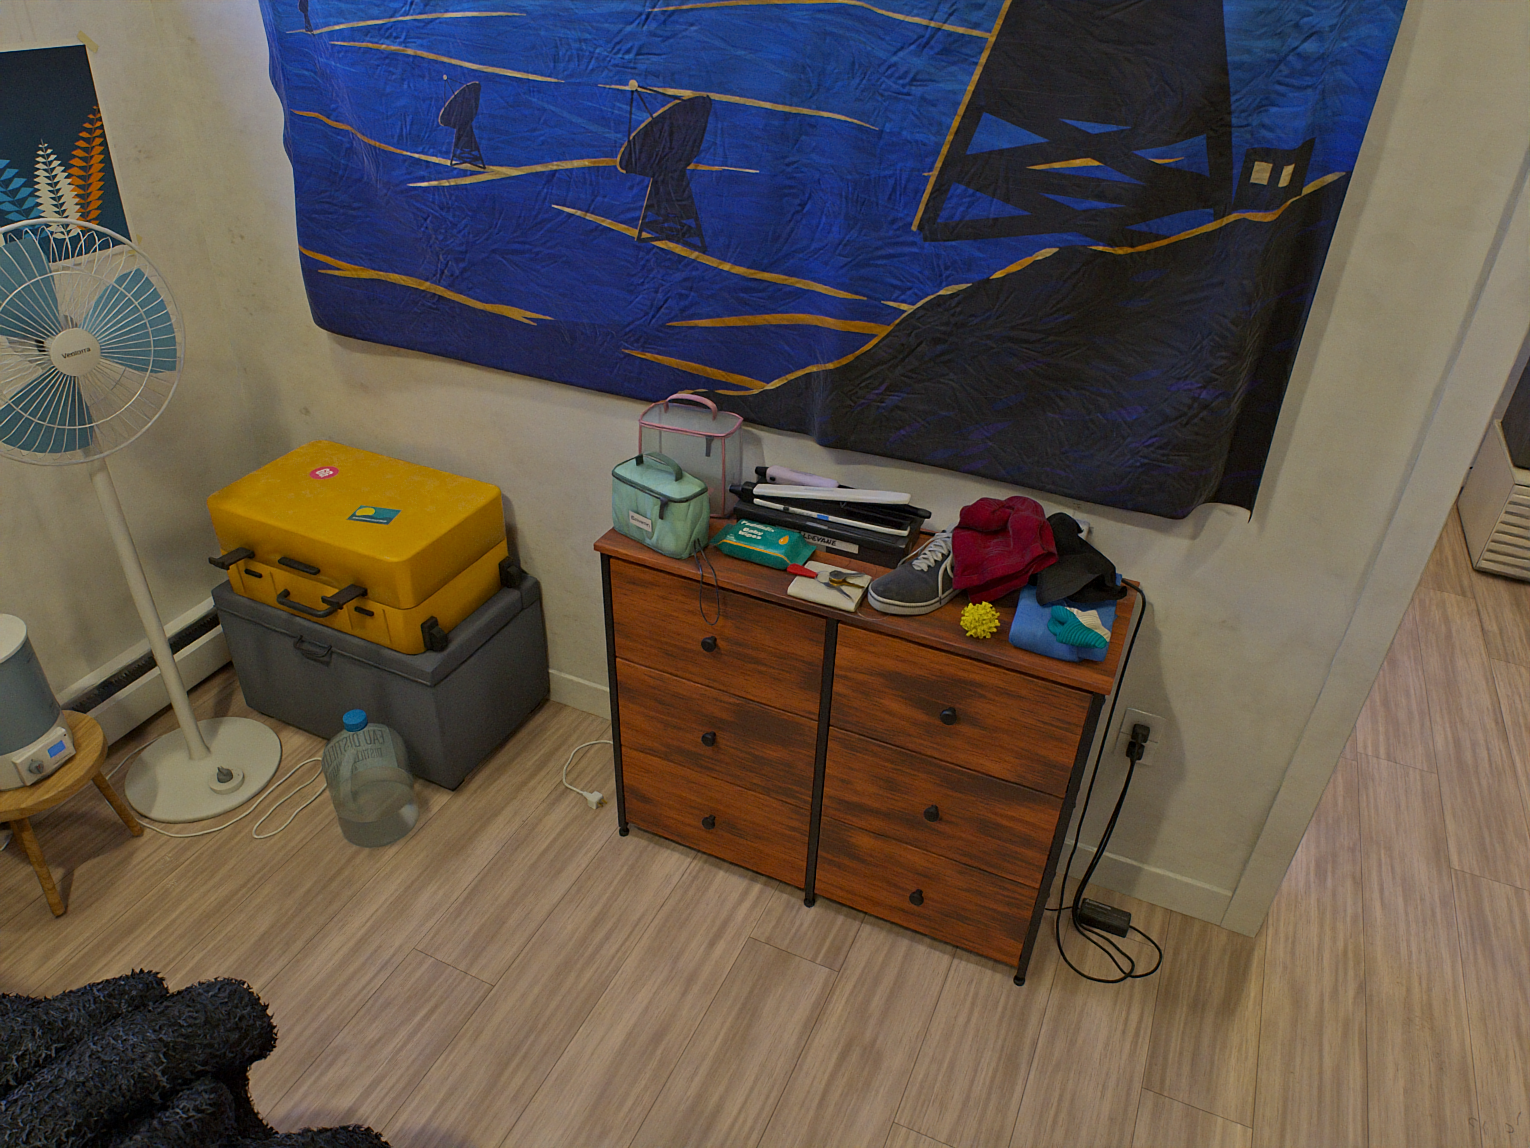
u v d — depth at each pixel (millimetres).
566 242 1821
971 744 1634
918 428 1714
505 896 1995
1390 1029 1796
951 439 1700
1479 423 1364
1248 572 1622
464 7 1674
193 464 2347
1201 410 1461
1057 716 1538
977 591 1603
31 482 2000
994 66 1385
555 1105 1647
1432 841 2180
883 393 1708
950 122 1443
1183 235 1412
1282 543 1576
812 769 1810
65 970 1807
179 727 2358
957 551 1591
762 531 1712
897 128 1487
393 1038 1733
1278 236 1333
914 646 1584
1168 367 1489
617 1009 1798
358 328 2079
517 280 1908
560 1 1603
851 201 1566
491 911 1964
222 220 2172
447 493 2125
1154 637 1748
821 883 1953
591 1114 1637
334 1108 1624
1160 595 1705
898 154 1507
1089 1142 1619
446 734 2109
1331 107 1246
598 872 2054
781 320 1725
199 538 2415
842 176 1553
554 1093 1664
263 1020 1080
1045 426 1629
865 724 1706
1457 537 3302
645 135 1655
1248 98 1284
